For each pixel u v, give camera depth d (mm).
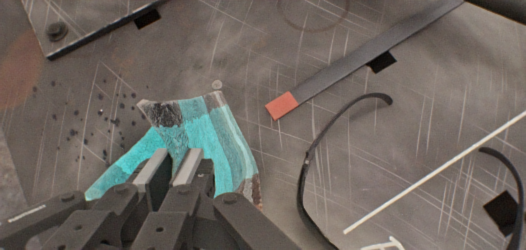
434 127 309
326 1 361
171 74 341
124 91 337
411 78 326
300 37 348
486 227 278
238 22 358
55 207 132
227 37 352
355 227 284
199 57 346
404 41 340
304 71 335
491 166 295
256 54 344
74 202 135
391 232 281
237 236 119
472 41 337
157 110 171
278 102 321
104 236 116
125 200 135
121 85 339
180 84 336
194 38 354
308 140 311
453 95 319
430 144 304
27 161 317
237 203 132
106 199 136
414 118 313
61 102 336
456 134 306
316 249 279
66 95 339
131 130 323
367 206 289
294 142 311
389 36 340
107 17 356
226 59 343
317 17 355
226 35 353
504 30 339
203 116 220
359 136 310
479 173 293
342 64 332
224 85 334
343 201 291
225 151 244
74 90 340
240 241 117
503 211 305
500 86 319
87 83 342
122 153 315
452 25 344
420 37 341
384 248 277
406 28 342
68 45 348
